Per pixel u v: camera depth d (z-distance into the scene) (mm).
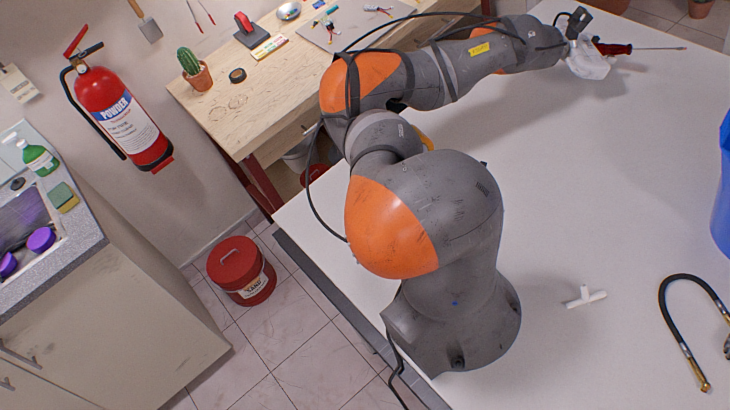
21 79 1687
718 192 999
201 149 2234
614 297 1059
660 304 1017
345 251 1302
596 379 983
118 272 1665
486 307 970
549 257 1146
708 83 1288
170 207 2296
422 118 1486
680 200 1137
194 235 2453
